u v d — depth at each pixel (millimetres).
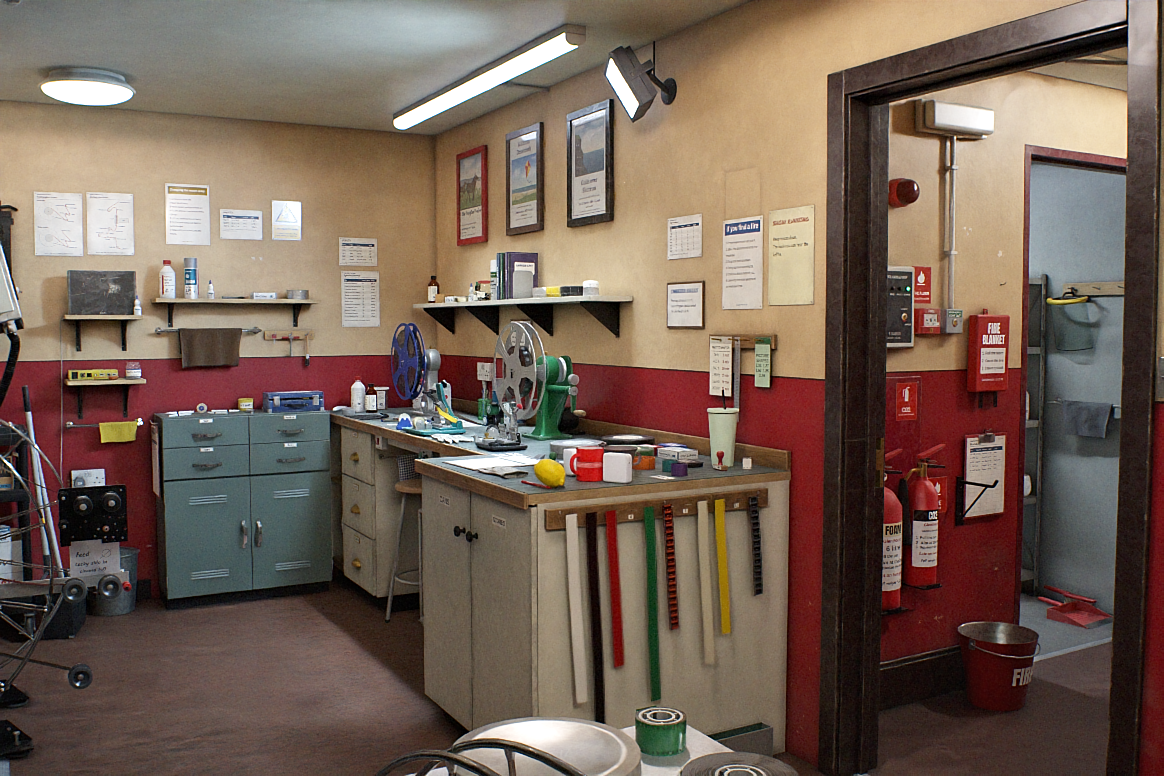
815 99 3104
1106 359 4825
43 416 4878
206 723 3530
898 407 3615
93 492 3294
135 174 5020
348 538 5205
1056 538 5087
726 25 3466
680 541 3063
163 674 4026
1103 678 3947
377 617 4845
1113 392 4798
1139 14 2188
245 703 3724
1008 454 3929
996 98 3802
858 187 3011
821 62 3076
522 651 2895
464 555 3235
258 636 4536
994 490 3882
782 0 3217
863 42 2924
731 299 3486
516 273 4626
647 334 3946
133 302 4925
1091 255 4875
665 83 3776
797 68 3169
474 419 5013
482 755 1033
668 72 3770
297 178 5403
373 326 5639
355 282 5579
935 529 3548
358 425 4928
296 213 5407
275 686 3905
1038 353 5091
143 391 5091
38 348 4852
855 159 3001
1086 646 4344
